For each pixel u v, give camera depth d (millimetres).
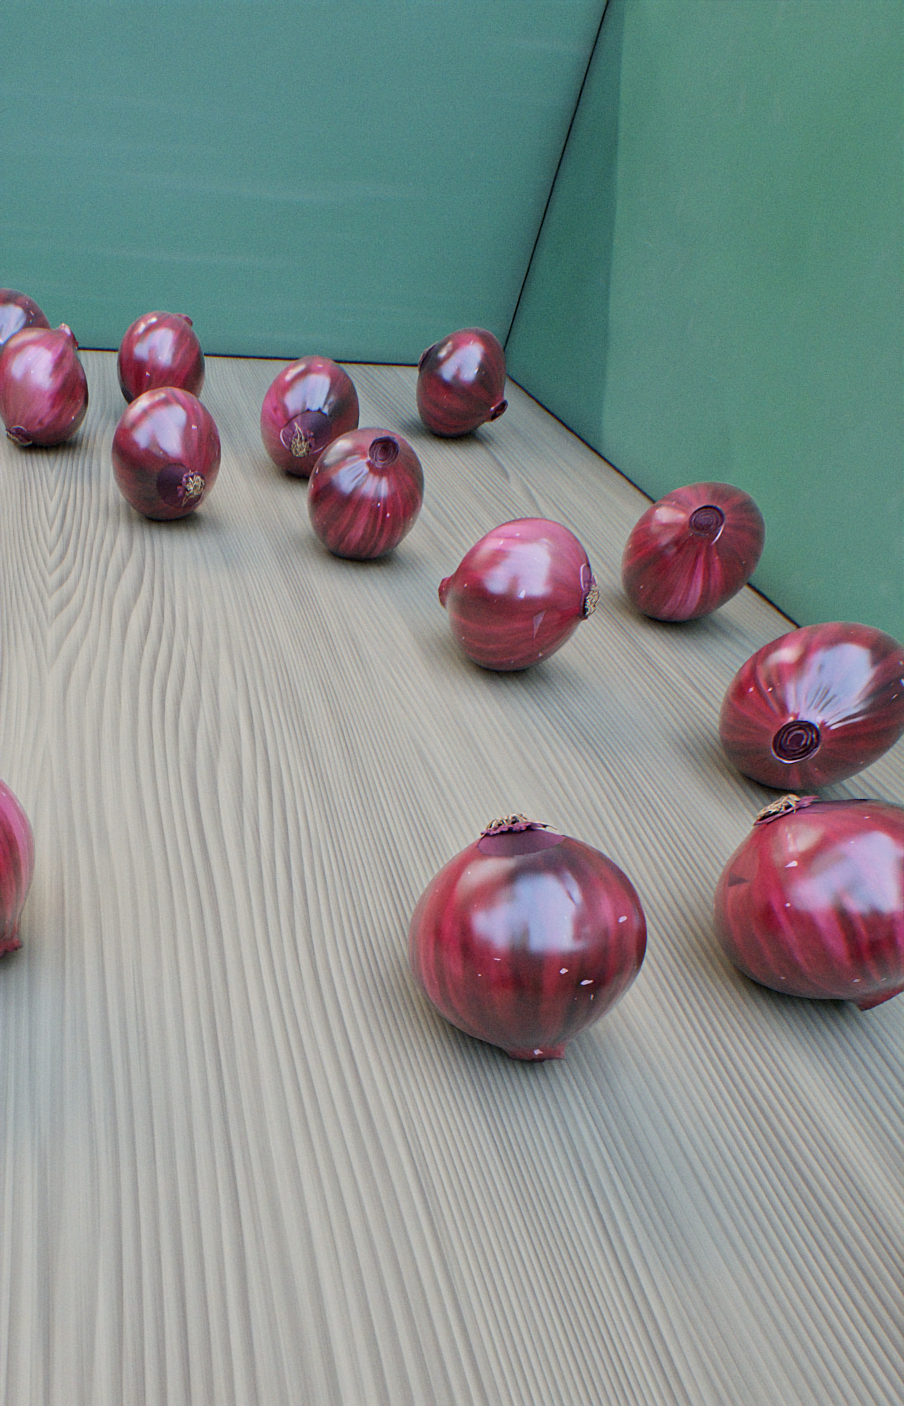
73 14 721
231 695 467
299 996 329
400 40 748
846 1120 306
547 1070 313
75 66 743
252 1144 286
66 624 508
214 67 751
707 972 351
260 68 753
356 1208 273
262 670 486
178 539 597
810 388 550
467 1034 322
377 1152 286
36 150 780
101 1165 277
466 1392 238
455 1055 315
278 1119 292
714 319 630
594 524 665
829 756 397
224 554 586
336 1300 253
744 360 603
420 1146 289
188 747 432
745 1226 276
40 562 560
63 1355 238
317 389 627
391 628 530
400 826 401
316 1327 247
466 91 775
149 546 587
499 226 848
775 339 576
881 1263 271
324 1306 252
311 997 329
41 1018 314
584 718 475
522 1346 247
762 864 313
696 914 374
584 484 723
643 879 387
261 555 588
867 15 500
